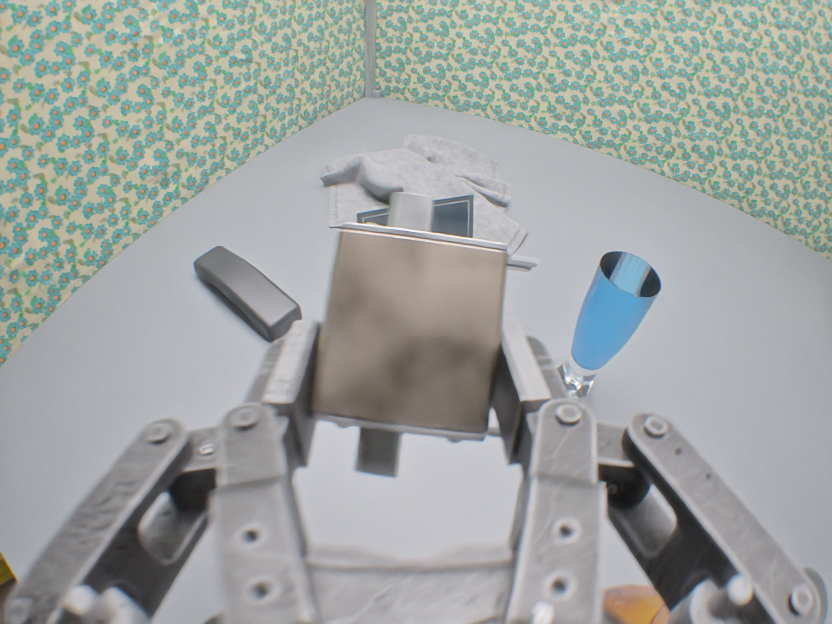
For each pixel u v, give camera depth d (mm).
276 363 102
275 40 606
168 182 541
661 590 60
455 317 101
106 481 58
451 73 837
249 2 510
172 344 398
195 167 580
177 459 68
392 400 99
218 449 76
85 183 405
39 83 282
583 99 748
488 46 759
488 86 823
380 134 776
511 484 320
